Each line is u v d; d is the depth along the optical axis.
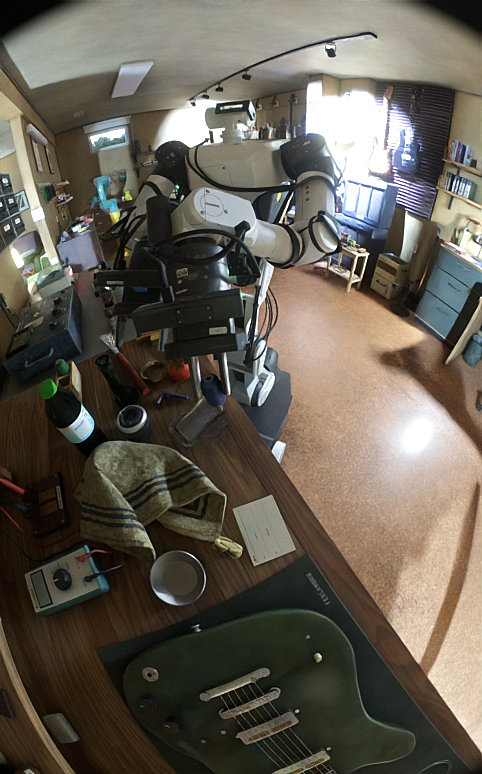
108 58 0.607
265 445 0.500
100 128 2.472
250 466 0.474
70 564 0.317
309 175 0.422
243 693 0.204
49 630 0.259
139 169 3.529
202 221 0.274
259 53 0.915
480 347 1.744
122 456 0.436
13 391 0.654
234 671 0.226
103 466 0.406
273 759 0.122
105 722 0.163
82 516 0.386
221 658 0.238
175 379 0.587
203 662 0.234
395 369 1.883
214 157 0.459
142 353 0.669
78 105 1.373
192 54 0.873
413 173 1.660
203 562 0.369
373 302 2.514
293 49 0.792
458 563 0.975
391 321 2.302
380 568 1.043
